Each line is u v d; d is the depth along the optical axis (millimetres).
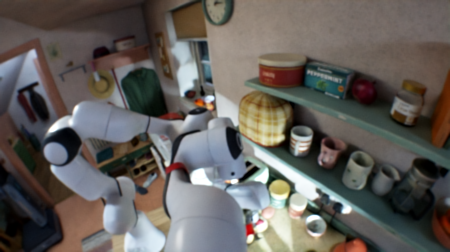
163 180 2404
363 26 414
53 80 1555
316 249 729
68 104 1776
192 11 1176
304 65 559
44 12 793
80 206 2025
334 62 543
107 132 452
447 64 269
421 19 279
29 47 1239
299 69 547
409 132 315
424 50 306
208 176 675
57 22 1198
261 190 475
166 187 316
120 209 547
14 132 2778
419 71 338
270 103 685
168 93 2243
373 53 427
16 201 1168
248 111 739
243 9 747
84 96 1876
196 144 425
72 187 456
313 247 740
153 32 1838
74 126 406
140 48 2076
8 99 2514
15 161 1472
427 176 308
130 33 1933
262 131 720
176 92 1966
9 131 2570
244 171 520
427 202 402
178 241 182
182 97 1866
